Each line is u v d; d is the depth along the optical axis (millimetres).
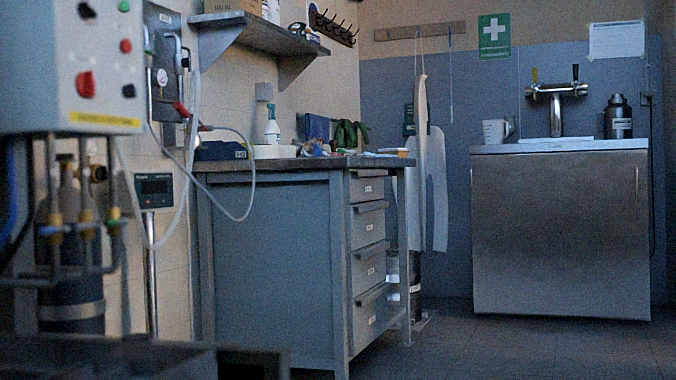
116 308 2065
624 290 3352
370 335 2490
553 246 3460
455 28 4188
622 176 3337
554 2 4002
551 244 3463
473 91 4182
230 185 2448
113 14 1388
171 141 2343
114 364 1183
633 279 3336
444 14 4226
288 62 3210
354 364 2849
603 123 3933
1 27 1274
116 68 1393
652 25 3827
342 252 2273
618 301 3364
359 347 2363
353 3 4353
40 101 1249
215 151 2441
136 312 2158
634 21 3856
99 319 1699
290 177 2328
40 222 1643
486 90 4155
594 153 3377
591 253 3399
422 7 4272
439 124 4261
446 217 4220
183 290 2417
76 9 1285
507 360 2840
